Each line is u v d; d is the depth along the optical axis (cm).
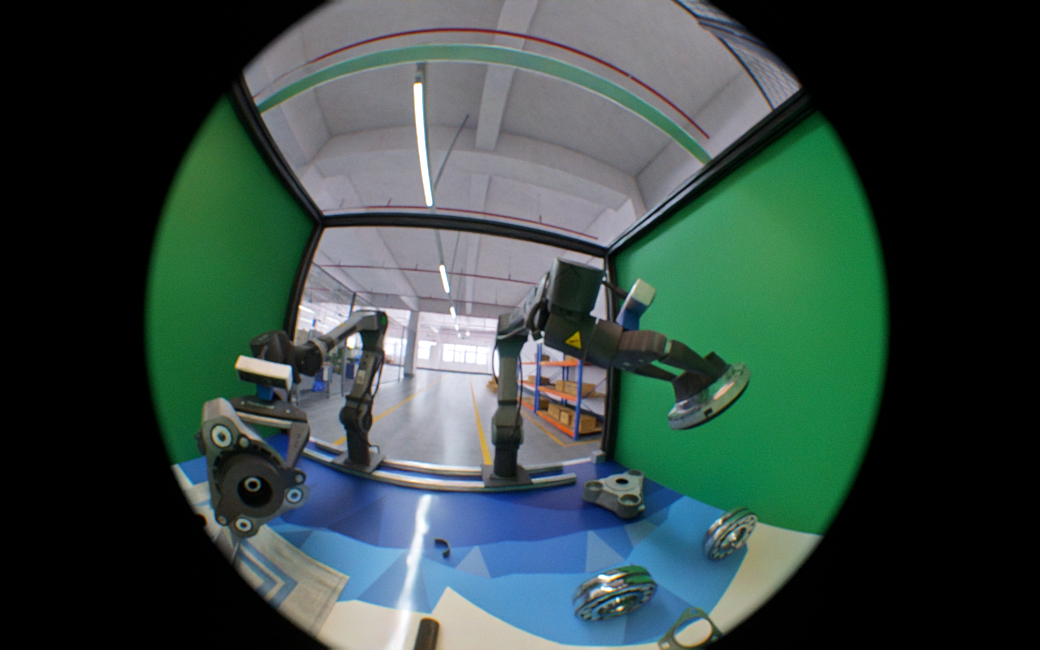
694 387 17.0
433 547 20.2
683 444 36.0
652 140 202.6
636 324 22.2
